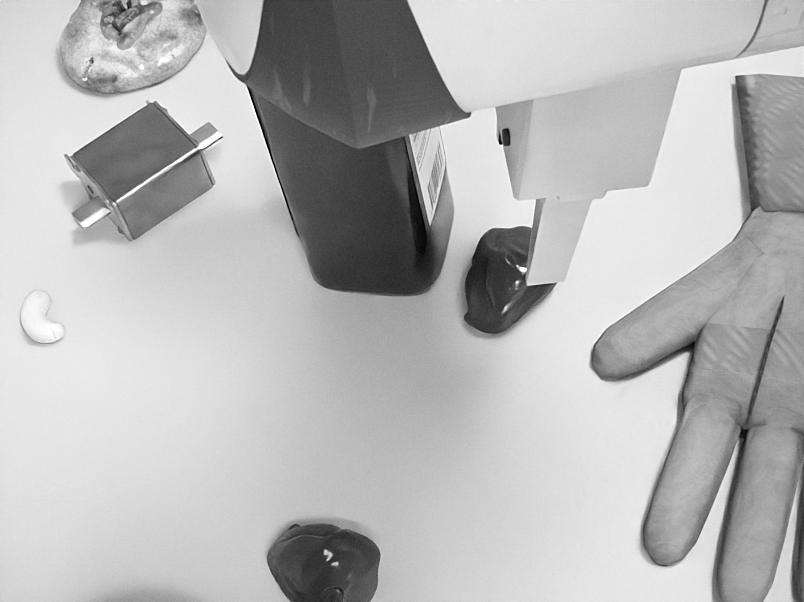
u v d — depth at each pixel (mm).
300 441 693
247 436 699
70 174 802
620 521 648
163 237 769
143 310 746
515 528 654
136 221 762
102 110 823
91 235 777
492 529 655
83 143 812
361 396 701
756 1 331
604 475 661
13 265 774
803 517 628
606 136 519
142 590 664
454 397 693
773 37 346
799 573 615
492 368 699
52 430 716
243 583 659
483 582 642
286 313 732
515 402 687
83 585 670
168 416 711
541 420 680
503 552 649
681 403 674
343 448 688
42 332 736
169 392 718
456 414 689
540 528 652
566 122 509
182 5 835
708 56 349
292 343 723
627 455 664
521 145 520
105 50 822
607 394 682
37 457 709
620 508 651
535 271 634
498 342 706
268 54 325
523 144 519
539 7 318
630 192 741
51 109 830
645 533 636
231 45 335
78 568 675
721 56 351
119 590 666
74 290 759
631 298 708
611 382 685
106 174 758
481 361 702
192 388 717
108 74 818
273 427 699
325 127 341
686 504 633
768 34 344
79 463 704
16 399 729
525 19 319
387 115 331
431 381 700
